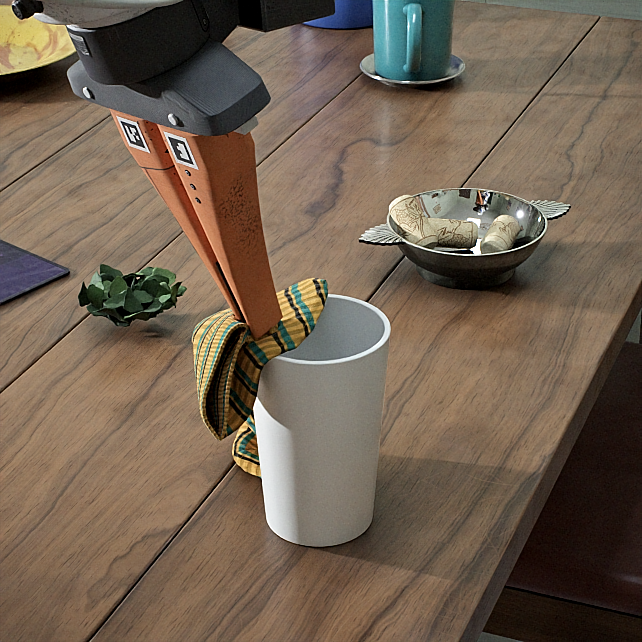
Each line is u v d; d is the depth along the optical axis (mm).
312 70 1601
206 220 787
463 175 1362
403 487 948
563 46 1659
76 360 1086
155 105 733
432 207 1236
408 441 992
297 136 1444
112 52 719
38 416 1022
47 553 894
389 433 1001
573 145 1419
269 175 1365
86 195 1331
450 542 899
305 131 1455
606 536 1385
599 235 1254
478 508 928
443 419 1015
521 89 1547
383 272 1200
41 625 838
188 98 716
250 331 843
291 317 856
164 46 721
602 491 1446
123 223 1282
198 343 863
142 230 1270
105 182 1355
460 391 1045
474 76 1581
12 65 1609
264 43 1676
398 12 1515
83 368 1076
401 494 942
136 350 1098
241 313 838
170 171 785
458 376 1062
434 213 1236
